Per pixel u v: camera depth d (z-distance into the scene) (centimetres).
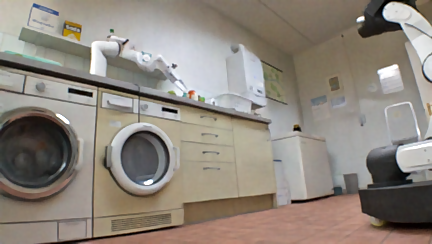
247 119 251.6
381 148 116.5
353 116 416.0
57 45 185.7
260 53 421.3
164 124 176.5
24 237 105.3
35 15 171.4
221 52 344.6
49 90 128.2
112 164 140.6
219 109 217.2
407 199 88.1
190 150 188.9
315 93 469.3
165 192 164.3
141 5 264.0
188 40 303.2
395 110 371.8
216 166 204.2
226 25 369.0
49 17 178.9
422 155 95.1
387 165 109.7
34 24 169.8
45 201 115.5
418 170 103.7
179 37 293.5
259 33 431.3
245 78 317.9
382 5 124.4
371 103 398.4
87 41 212.2
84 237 124.1
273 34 441.6
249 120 251.8
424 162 94.2
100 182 136.8
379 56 397.7
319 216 164.7
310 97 475.2
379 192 101.1
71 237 119.6
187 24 308.8
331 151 433.9
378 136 384.5
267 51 440.8
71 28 191.3
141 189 147.9
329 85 451.8
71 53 198.6
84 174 131.8
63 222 118.9
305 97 482.3
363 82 411.4
